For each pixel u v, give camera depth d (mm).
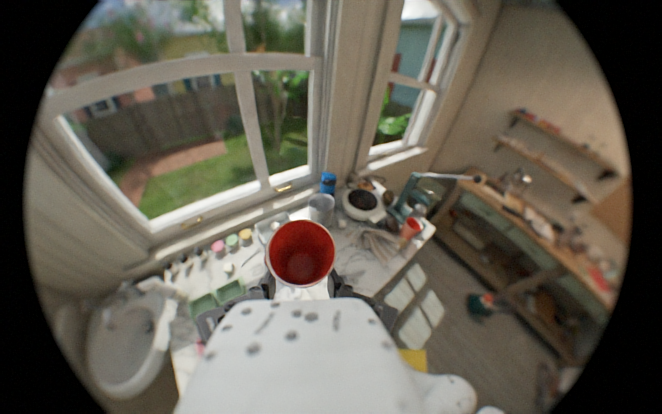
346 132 679
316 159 747
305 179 789
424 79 877
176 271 455
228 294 444
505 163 1240
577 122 593
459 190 1263
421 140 1332
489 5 584
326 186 674
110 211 301
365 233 655
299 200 752
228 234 603
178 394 466
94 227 258
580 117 562
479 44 847
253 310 81
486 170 1435
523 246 889
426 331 1047
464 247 1465
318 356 52
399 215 766
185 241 510
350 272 554
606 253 535
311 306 91
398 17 413
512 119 1042
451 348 930
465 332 1009
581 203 707
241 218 624
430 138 1346
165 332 364
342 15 336
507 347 852
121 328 350
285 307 88
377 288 515
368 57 502
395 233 700
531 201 1110
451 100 1171
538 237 788
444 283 1359
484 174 1425
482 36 795
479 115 1289
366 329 71
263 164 591
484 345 906
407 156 1179
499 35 793
